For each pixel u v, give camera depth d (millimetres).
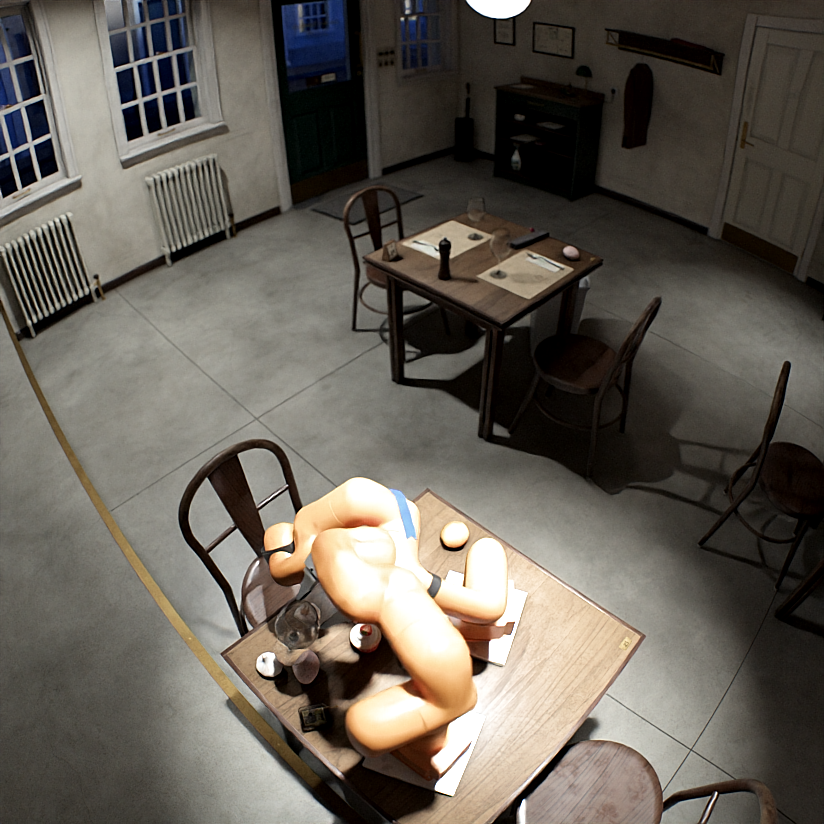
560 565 2143
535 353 2427
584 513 2327
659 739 1539
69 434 2812
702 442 2589
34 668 1426
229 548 2265
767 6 2912
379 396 2947
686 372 3004
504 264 2440
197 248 4422
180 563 2206
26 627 1541
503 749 983
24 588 1662
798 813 1255
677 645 1813
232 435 2770
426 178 5389
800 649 1678
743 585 1959
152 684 1441
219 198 4277
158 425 2843
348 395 2962
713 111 3733
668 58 3727
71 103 3009
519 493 2431
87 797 1127
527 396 2498
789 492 1753
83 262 3606
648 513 2297
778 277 3908
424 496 1502
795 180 3499
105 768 1205
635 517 2288
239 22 3556
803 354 3113
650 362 3082
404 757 921
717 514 2252
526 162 5481
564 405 2840
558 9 4183
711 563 2066
